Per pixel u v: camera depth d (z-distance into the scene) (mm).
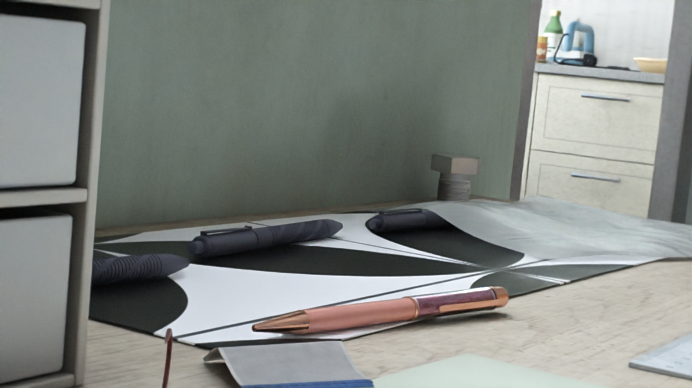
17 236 348
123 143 689
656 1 3788
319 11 827
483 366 430
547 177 3537
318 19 827
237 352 398
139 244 629
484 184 1068
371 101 897
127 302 491
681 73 1980
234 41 757
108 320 458
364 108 891
